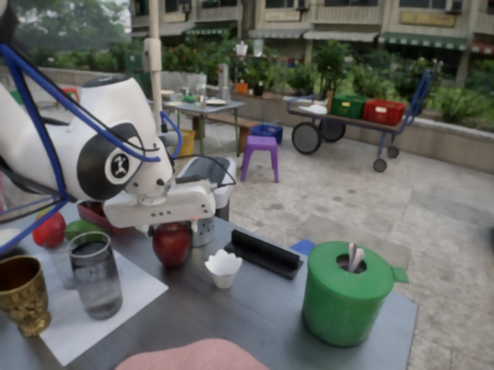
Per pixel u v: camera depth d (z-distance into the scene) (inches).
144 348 16.12
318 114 109.63
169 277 21.73
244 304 19.72
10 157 13.03
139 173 16.80
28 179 13.45
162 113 21.86
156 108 55.17
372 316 15.87
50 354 14.95
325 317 16.39
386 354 16.27
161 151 17.53
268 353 16.34
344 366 15.61
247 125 107.48
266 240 26.75
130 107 14.68
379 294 15.01
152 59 50.59
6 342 15.06
